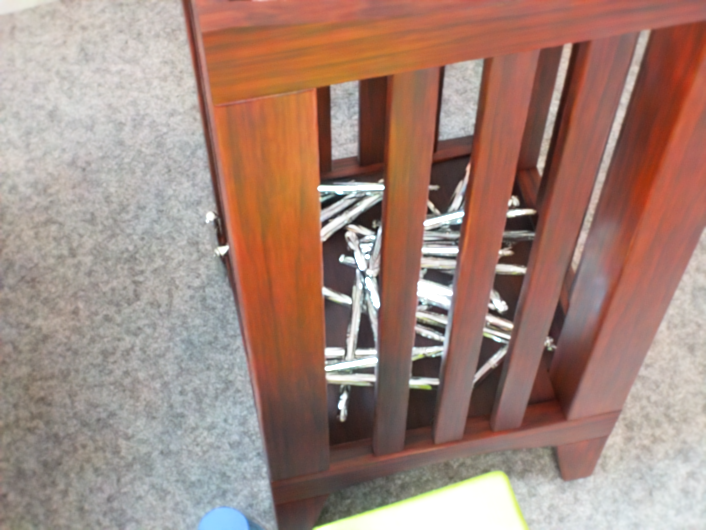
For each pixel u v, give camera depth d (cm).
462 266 72.5
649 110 67.2
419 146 61.2
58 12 134.9
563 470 106.4
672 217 72.2
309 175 60.7
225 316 117.1
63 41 133.0
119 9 135.1
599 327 83.5
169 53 132.2
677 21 56.6
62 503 108.3
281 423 85.2
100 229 121.7
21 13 134.8
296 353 76.7
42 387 113.6
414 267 71.4
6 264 119.8
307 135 57.9
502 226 69.5
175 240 121.1
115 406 112.7
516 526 68.7
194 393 113.3
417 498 69.6
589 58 58.0
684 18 56.5
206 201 123.3
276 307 71.2
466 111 128.6
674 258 76.8
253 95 54.6
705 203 71.7
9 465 110.0
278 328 73.4
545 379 98.7
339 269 103.5
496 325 97.8
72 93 129.7
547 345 96.7
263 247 65.4
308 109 56.3
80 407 112.7
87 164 125.4
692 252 76.6
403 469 97.8
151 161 125.6
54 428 111.7
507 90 58.8
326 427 87.5
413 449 95.5
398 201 65.0
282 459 90.8
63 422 112.0
